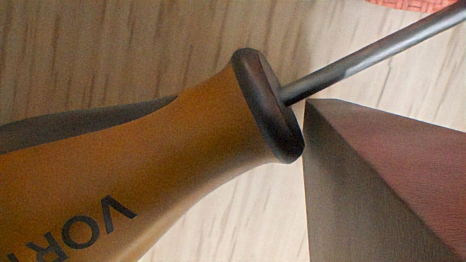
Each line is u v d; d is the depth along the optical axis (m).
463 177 0.060
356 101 0.137
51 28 0.131
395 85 0.136
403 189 0.056
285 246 0.152
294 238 0.151
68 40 0.132
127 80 0.136
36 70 0.135
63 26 0.131
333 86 0.136
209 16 0.130
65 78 0.135
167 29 0.131
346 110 0.107
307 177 0.122
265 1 0.129
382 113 0.104
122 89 0.136
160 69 0.135
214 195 0.146
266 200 0.147
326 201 0.096
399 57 0.133
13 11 0.130
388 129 0.088
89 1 0.129
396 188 0.056
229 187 0.145
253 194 0.146
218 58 0.133
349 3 0.129
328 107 0.111
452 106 0.137
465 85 0.135
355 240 0.073
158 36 0.132
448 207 0.050
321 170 0.102
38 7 0.129
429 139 0.080
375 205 0.062
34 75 0.135
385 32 0.131
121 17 0.130
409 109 0.138
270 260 0.153
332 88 0.136
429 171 0.063
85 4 0.129
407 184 0.058
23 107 0.138
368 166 0.066
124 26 0.131
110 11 0.130
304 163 0.127
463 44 0.132
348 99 0.137
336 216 0.087
